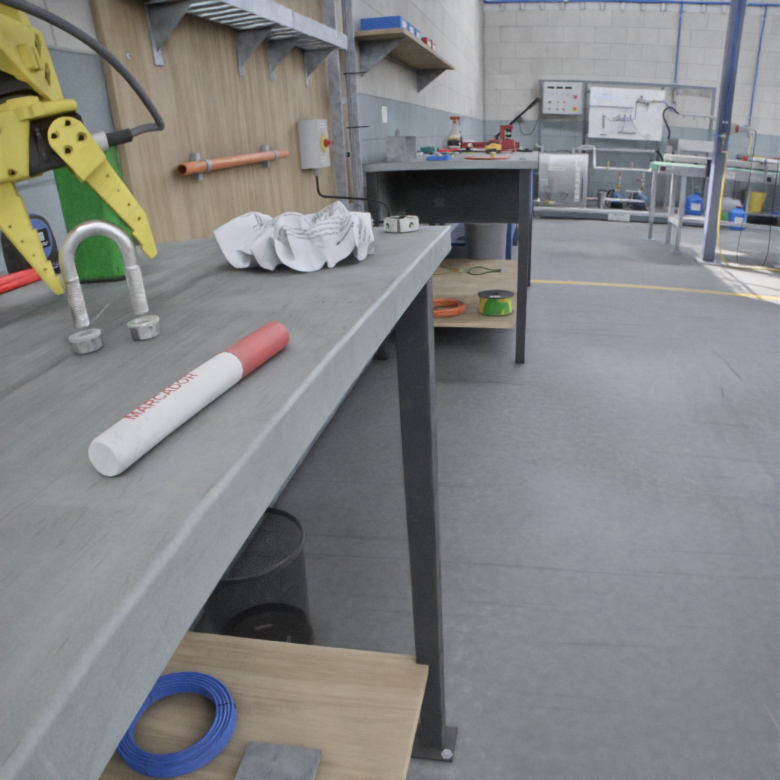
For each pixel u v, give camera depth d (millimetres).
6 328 429
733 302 3888
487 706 1254
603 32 6597
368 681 1003
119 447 208
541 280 4307
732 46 3999
